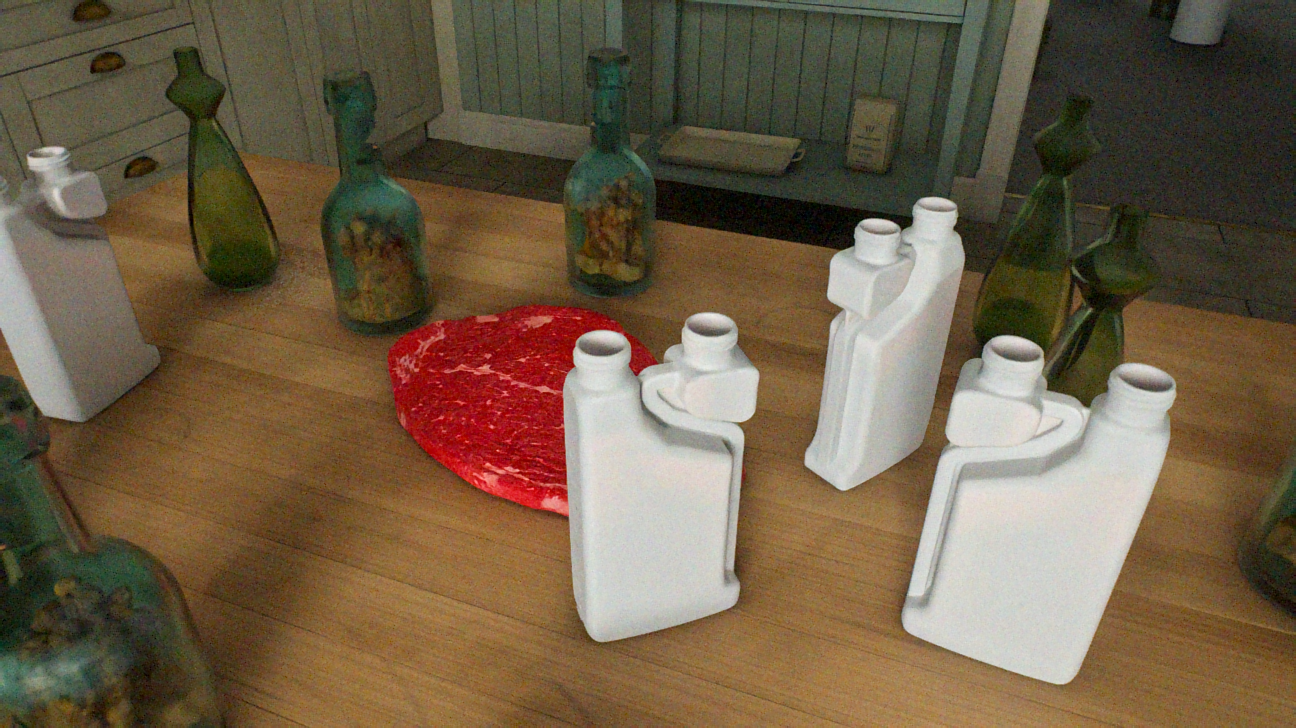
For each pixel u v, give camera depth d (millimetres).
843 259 471
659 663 431
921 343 508
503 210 880
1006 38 2776
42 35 2074
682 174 2825
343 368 644
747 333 687
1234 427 590
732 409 390
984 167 2977
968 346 673
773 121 3177
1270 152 3652
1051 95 4297
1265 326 700
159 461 556
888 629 449
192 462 555
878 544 499
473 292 740
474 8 3375
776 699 414
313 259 789
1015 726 403
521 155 3583
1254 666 431
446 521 512
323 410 601
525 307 684
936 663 432
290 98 2851
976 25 2279
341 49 3026
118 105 2291
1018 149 3667
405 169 3449
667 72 3141
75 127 2195
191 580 474
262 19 2679
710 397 383
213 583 472
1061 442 372
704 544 424
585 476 381
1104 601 387
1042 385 375
